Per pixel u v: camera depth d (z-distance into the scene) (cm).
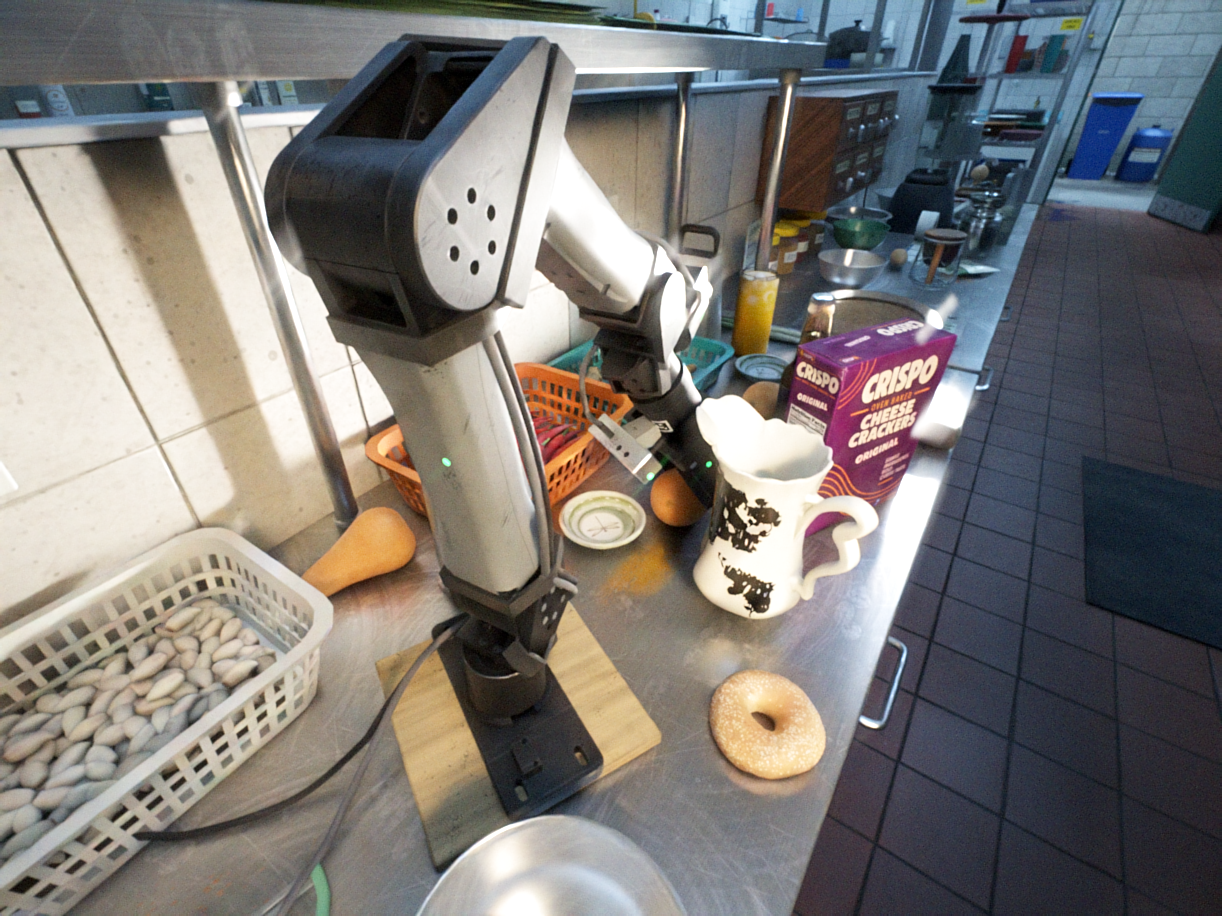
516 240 25.4
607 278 38.0
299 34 29.6
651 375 51.2
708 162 120.0
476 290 24.1
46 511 47.2
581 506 67.6
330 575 56.7
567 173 30.3
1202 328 336.0
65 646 51.4
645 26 60.7
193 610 49.9
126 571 49.8
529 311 88.6
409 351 24.8
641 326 43.4
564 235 32.3
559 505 70.2
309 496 67.1
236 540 52.9
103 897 37.2
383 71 25.7
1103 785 124.3
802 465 50.8
